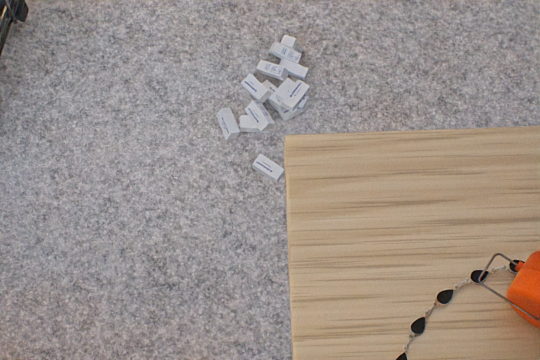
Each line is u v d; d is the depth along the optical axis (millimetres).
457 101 1500
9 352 1377
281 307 1394
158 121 1496
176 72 1524
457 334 618
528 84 1508
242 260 1418
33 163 1475
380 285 630
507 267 629
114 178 1465
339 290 629
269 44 1538
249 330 1383
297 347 617
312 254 637
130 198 1453
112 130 1492
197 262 1418
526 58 1524
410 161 659
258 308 1394
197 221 1440
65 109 1505
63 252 1426
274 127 1490
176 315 1392
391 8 1558
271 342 1377
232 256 1421
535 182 652
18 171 1471
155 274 1413
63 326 1389
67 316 1394
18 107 1507
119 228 1438
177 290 1404
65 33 1550
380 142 664
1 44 1451
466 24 1546
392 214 646
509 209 646
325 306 625
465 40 1536
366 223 644
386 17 1552
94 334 1384
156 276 1412
